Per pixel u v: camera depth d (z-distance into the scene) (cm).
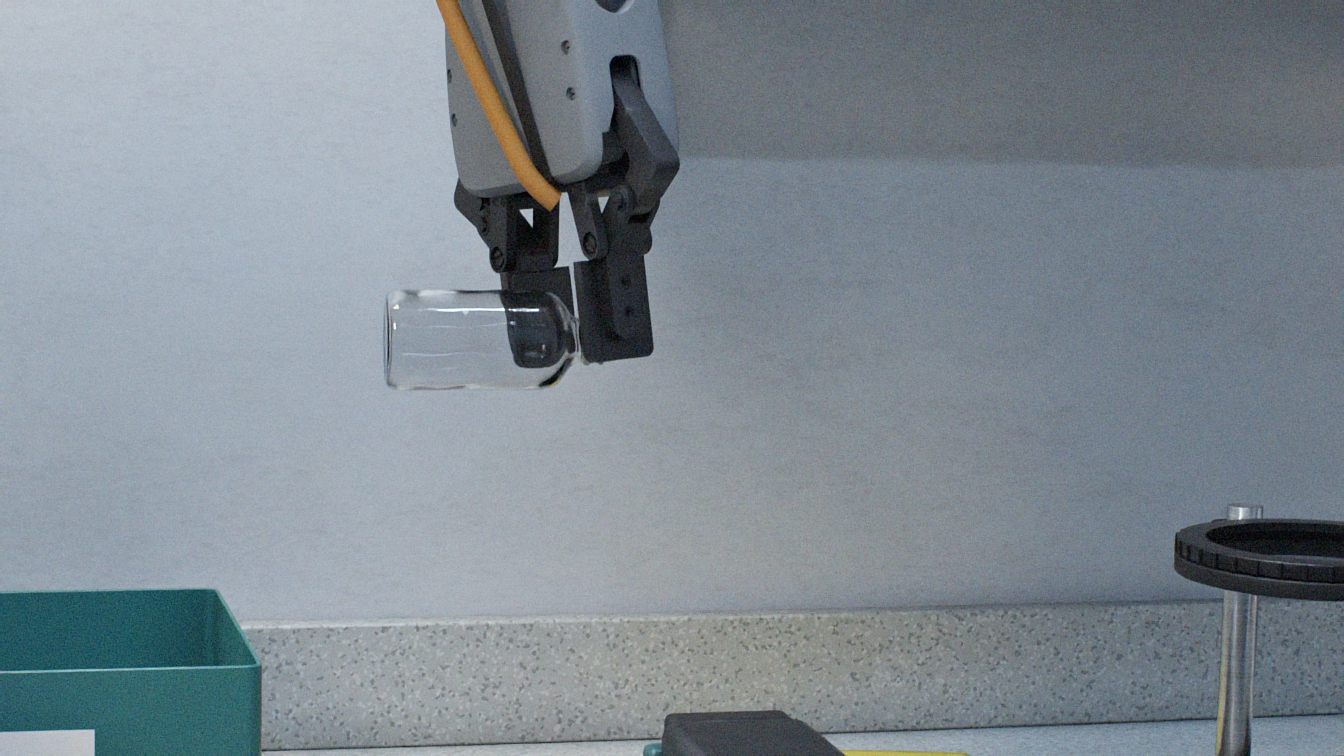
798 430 174.4
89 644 159.7
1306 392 181.7
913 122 173.9
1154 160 177.7
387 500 169.3
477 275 169.0
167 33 163.5
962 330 176.1
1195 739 175.3
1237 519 144.7
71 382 164.4
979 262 175.8
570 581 172.3
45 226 163.2
